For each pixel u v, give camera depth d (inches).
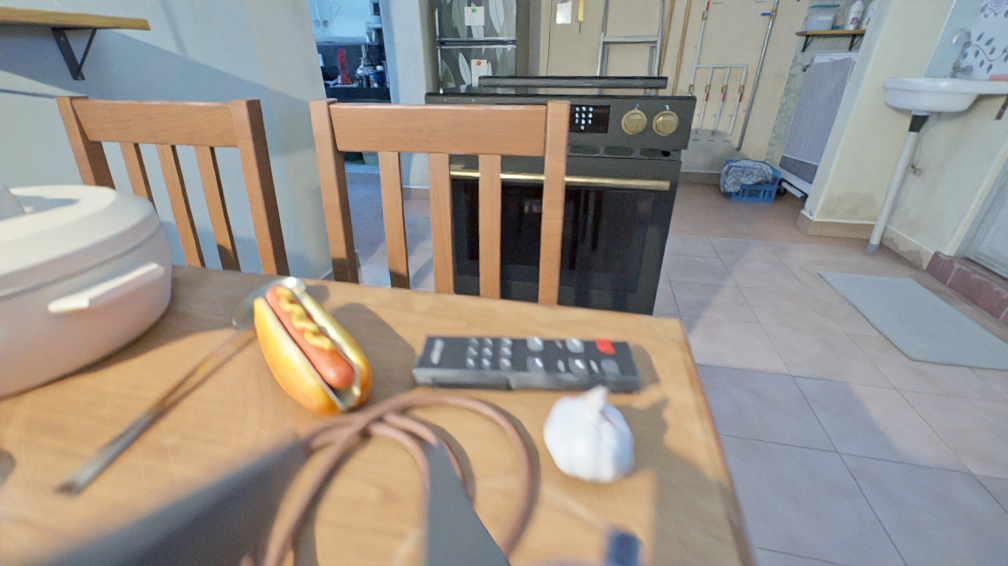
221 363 13.40
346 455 10.27
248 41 52.14
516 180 47.60
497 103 46.22
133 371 13.07
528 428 11.00
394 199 27.29
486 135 24.89
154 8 40.88
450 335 13.45
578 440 9.01
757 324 64.86
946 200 77.61
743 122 127.23
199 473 9.84
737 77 122.28
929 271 79.27
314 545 8.37
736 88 123.58
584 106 44.36
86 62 35.85
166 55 42.42
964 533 36.35
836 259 85.52
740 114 126.43
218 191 29.25
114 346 13.72
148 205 15.42
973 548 35.24
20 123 32.07
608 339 13.08
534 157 48.01
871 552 34.99
